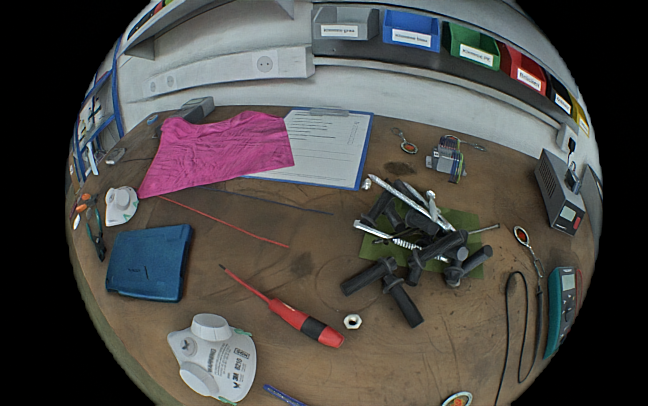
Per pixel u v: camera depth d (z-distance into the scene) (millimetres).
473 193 412
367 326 252
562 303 175
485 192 414
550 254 289
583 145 393
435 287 283
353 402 182
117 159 557
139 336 199
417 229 322
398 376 202
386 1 422
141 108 927
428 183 432
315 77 659
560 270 221
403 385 192
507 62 318
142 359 169
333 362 220
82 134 729
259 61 583
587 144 368
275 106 706
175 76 669
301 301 276
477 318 241
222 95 776
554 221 317
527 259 293
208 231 353
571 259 263
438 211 369
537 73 298
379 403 178
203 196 413
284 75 599
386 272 287
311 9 511
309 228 360
